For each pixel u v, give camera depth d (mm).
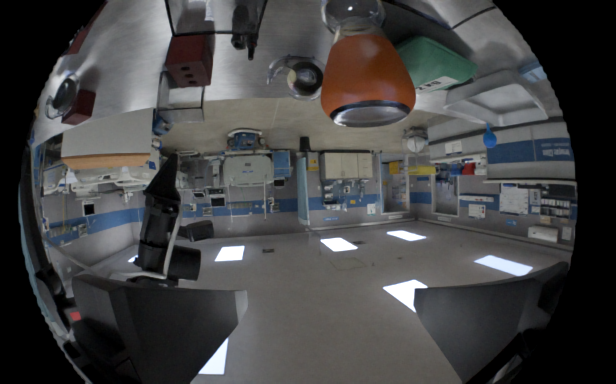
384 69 157
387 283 3193
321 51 308
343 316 2421
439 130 3068
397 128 4045
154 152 2803
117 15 127
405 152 7224
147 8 145
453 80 256
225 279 3684
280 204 6896
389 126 3920
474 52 235
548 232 2538
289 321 2387
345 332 2099
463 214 5582
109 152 1232
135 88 334
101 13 98
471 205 5255
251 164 4398
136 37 192
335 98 180
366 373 1458
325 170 6507
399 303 2547
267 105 2771
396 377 1338
